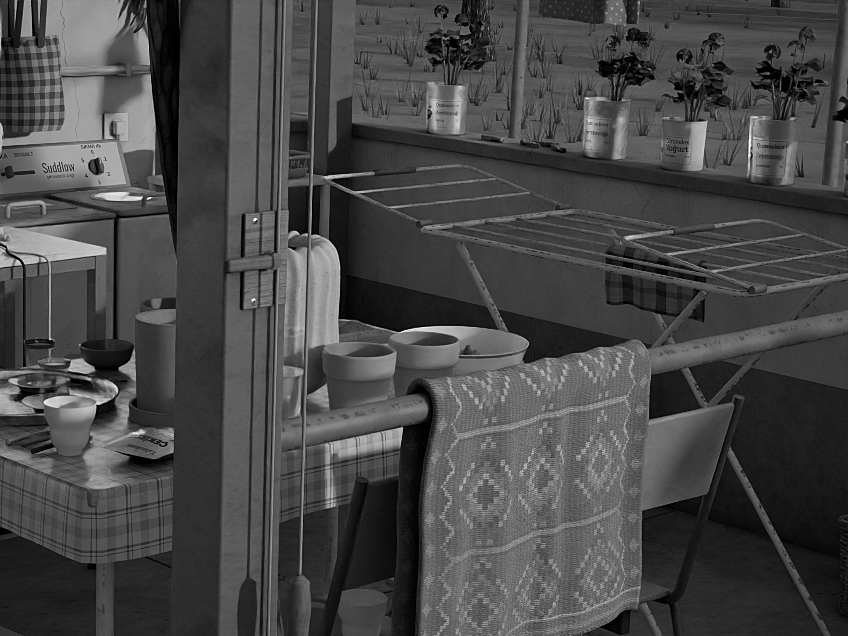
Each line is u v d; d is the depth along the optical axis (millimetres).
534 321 6041
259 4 2466
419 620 2892
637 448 3176
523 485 2993
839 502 5345
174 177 2584
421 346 3648
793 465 5436
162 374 3480
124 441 3287
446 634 2927
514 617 3037
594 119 5798
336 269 3660
